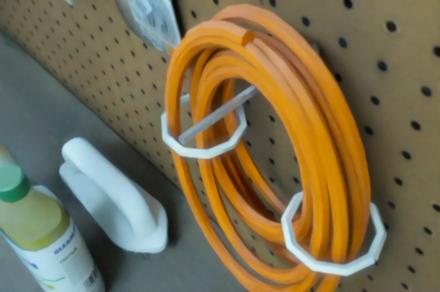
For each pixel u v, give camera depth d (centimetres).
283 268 56.4
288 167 43.1
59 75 77.7
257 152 45.6
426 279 37.7
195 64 32.6
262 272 40.0
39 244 46.5
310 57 26.5
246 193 41.6
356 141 28.2
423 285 38.4
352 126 27.7
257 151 45.5
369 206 31.7
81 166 59.6
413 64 27.3
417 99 28.5
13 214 48.0
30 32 75.8
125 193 56.8
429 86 27.4
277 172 45.0
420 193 32.8
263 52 26.6
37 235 46.6
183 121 53.7
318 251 32.1
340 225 29.7
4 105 76.8
